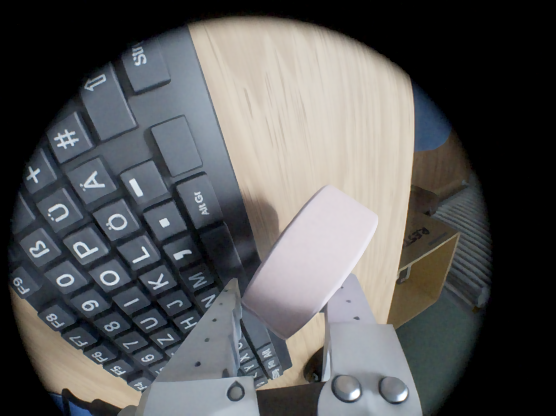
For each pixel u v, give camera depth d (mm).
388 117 123
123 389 187
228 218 116
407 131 133
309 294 67
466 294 766
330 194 75
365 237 67
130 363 139
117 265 100
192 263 120
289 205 137
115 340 122
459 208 1072
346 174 137
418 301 691
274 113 105
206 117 88
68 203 78
